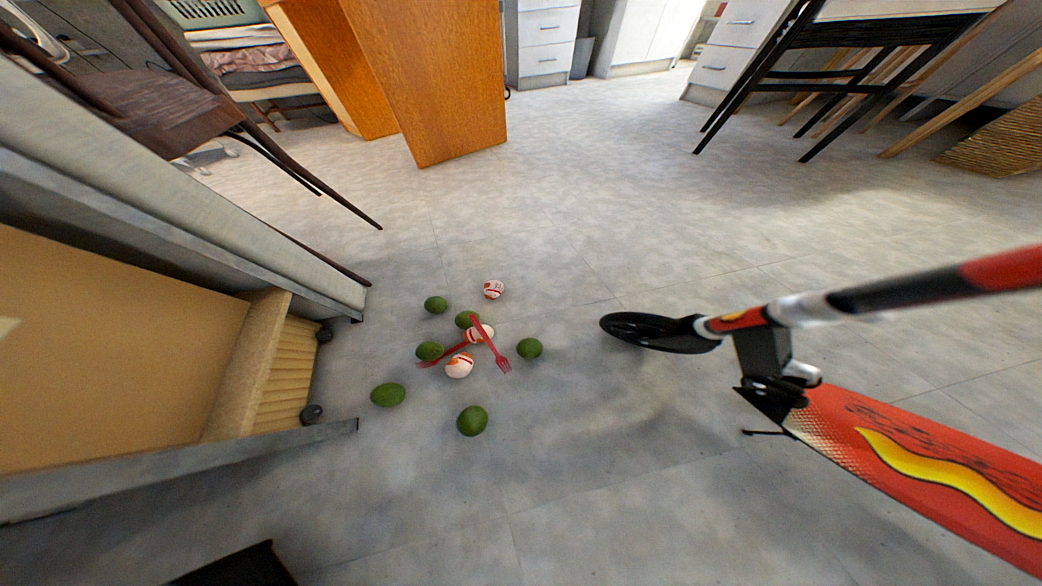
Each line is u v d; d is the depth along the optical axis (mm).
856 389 425
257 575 291
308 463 409
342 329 580
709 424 406
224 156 1437
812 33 683
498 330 549
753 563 307
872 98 731
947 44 609
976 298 123
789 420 327
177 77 370
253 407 288
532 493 364
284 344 454
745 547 316
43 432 183
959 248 612
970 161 818
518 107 1679
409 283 663
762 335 235
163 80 349
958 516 262
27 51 233
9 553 361
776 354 248
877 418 314
